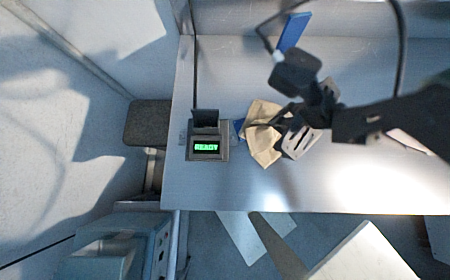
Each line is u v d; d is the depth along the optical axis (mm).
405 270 274
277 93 394
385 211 316
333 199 323
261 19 398
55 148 509
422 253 1058
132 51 561
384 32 430
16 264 416
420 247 1065
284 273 481
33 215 452
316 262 1043
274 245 629
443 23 401
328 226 1104
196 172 338
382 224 1108
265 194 326
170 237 703
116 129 802
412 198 323
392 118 109
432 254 1056
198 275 1023
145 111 749
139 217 639
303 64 146
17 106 413
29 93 438
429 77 407
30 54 439
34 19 421
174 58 593
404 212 316
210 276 1021
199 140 327
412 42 440
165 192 327
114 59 604
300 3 125
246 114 377
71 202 566
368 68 415
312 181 333
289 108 234
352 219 1117
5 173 392
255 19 398
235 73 411
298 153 198
